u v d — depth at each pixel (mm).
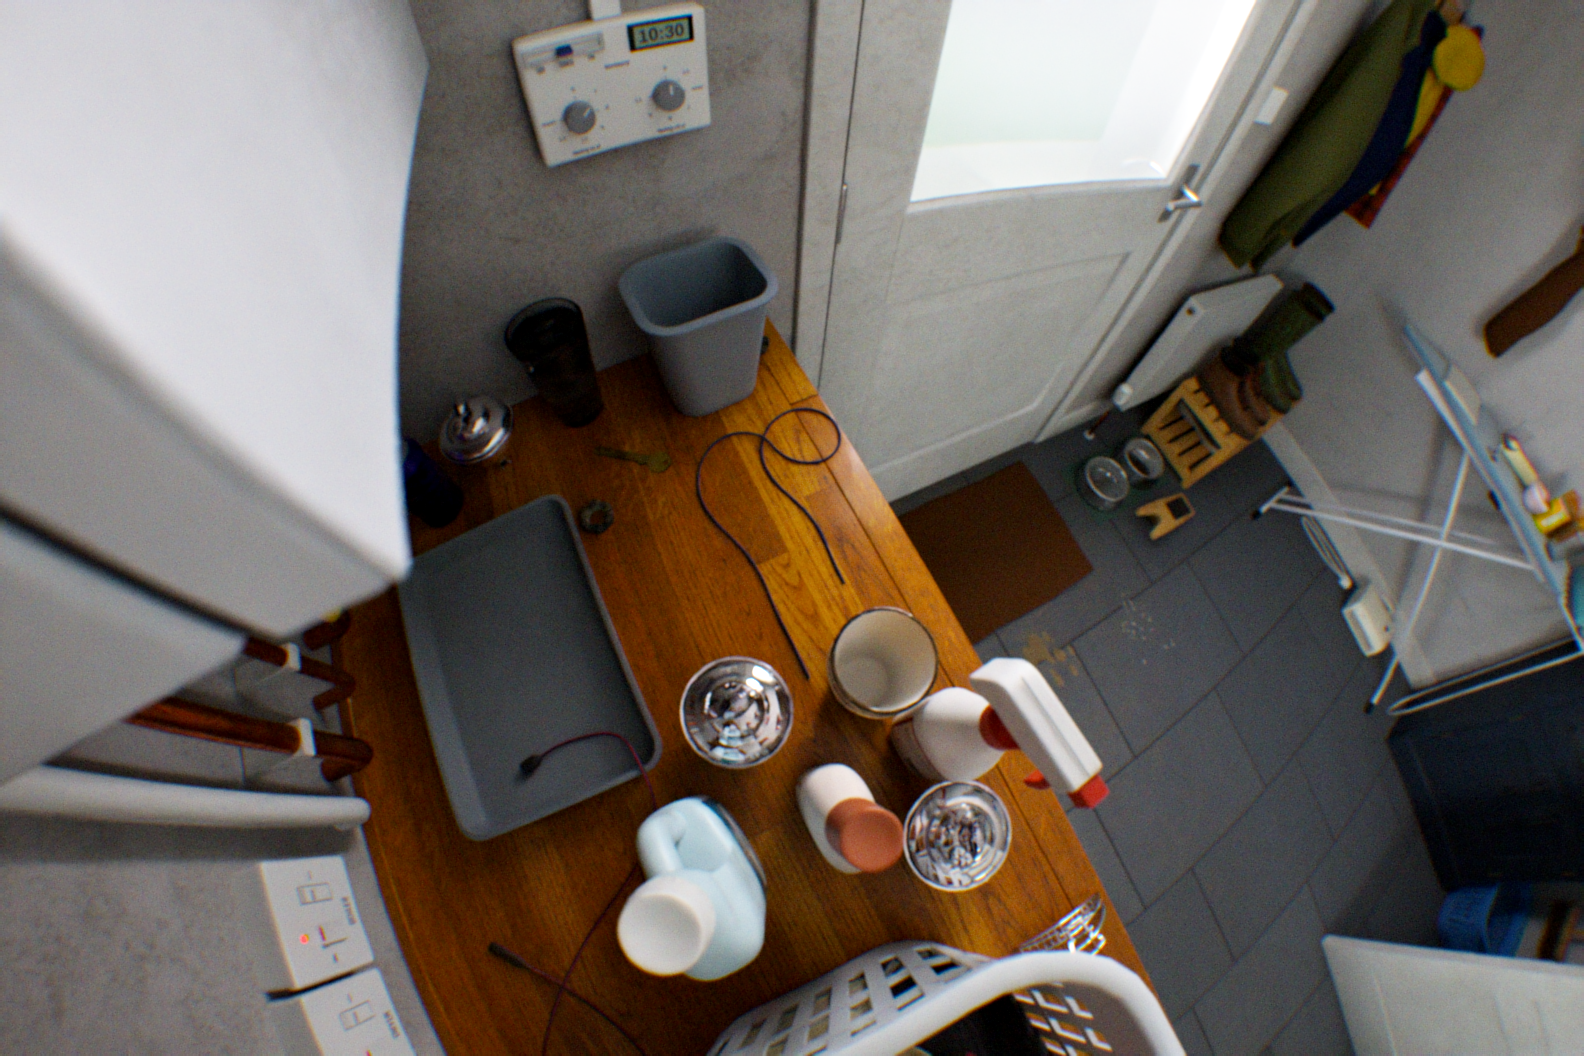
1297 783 1251
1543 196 513
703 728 418
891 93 494
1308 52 557
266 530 64
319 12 84
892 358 977
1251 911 1078
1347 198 877
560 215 464
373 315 111
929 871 376
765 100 450
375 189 126
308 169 82
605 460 609
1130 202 829
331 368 84
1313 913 1044
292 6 68
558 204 452
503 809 434
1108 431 1819
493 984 357
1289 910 1062
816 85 442
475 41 285
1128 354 1494
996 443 1626
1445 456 1113
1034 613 1500
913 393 1127
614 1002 364
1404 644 1271
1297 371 1619
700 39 348
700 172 495
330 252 91
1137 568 1578
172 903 142
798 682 510
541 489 589
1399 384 1218
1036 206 753
